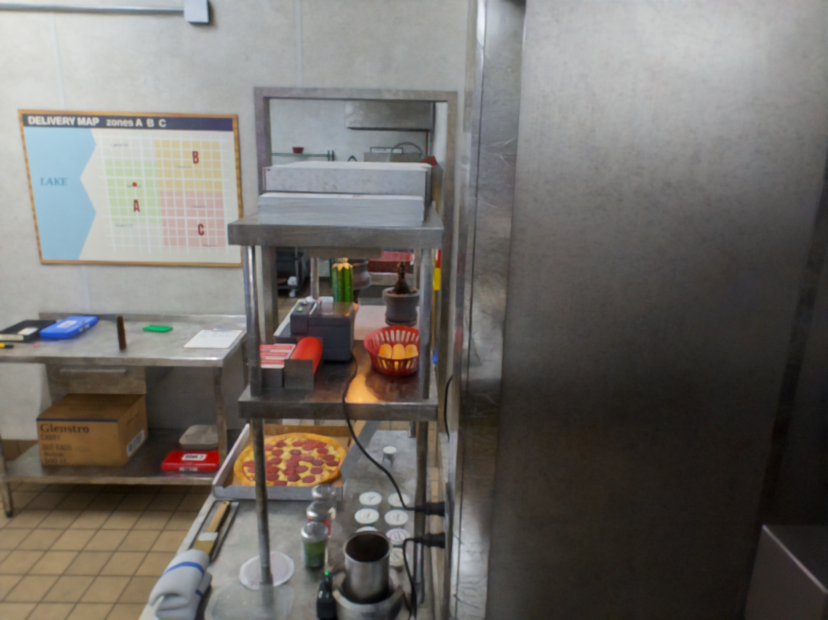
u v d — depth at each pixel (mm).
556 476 1028
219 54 2859
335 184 1133
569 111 868
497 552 1069
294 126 7743
